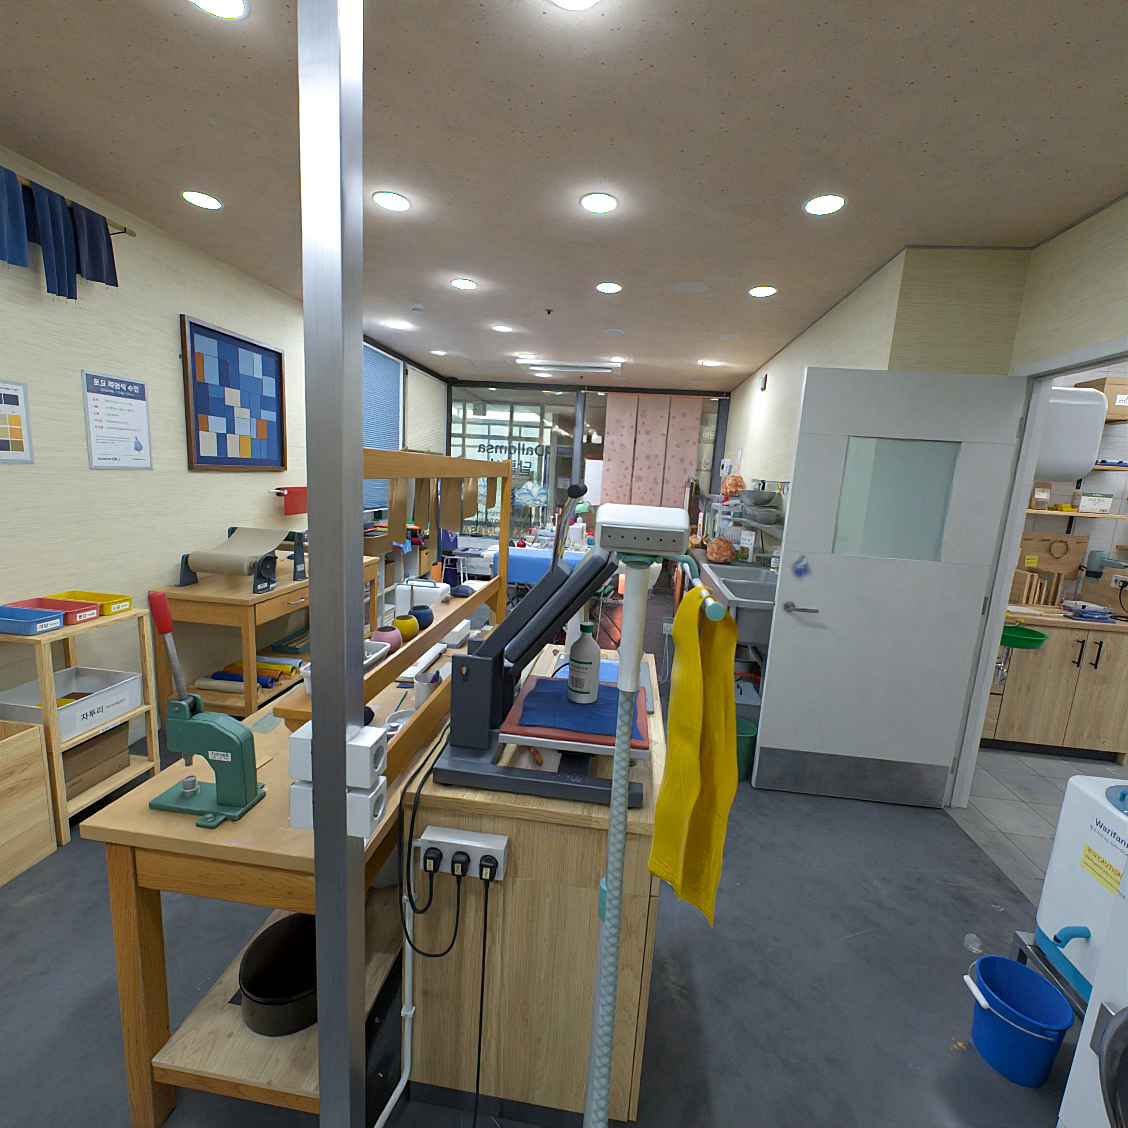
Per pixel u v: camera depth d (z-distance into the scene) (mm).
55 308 2252
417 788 1140
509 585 5063
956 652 2498
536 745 1109
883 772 2624
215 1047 1209
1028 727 3191
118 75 1601
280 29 1389
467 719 1219
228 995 1326
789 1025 1534
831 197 2024
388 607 4930
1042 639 2619
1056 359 2142
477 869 1104
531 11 1288
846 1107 1339
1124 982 1116
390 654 1260
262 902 1074
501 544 2070
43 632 1971
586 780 1131
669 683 4030
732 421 6307
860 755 2623
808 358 3656
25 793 1893
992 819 2576
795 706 2617
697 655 652
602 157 1864
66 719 2036
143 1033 1158
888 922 1922
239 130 1838
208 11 1341
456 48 1417
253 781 1135
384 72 1521
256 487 3552
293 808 873
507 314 3844
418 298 3598
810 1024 1541
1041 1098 1387
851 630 2531
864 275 2749
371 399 4940
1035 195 1933
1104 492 3483
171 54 1502
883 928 1895
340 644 816
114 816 1082
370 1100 1293
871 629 2521
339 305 735
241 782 1100
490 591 1950
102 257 2298
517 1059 1216
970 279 2385
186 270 2878
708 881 706
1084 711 3139
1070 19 1220
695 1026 1515
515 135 1771
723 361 4925
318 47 686
